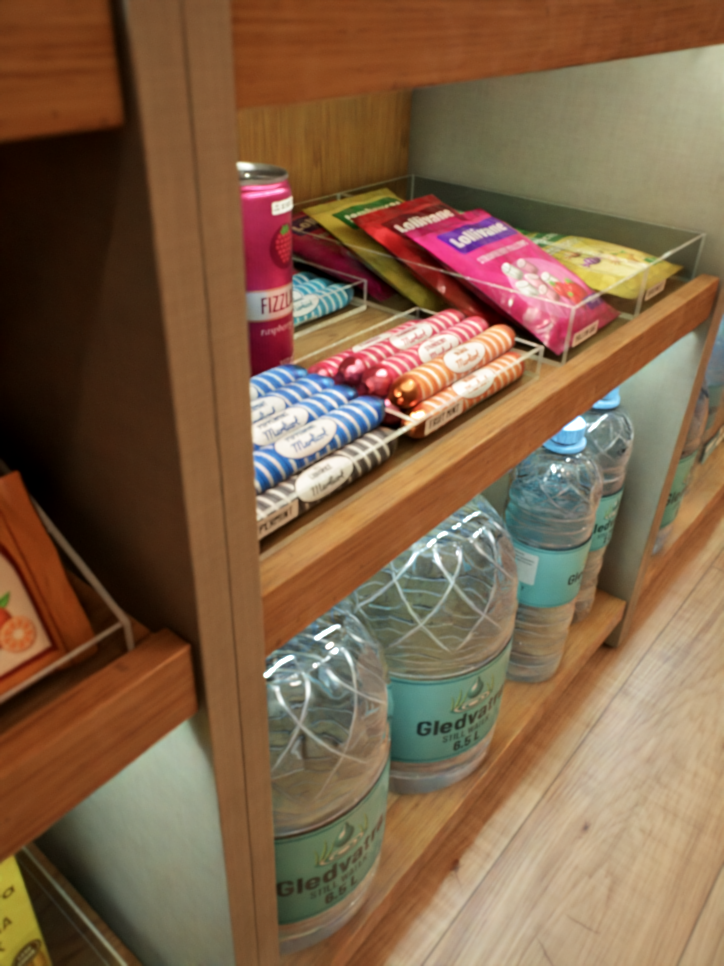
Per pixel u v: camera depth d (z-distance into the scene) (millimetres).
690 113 744
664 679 1036
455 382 538
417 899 782
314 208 745
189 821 437
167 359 266
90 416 318
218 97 243
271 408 466
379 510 429
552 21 379
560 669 915
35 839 714
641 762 926
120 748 329
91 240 266
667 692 1017
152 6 216
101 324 284
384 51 297
